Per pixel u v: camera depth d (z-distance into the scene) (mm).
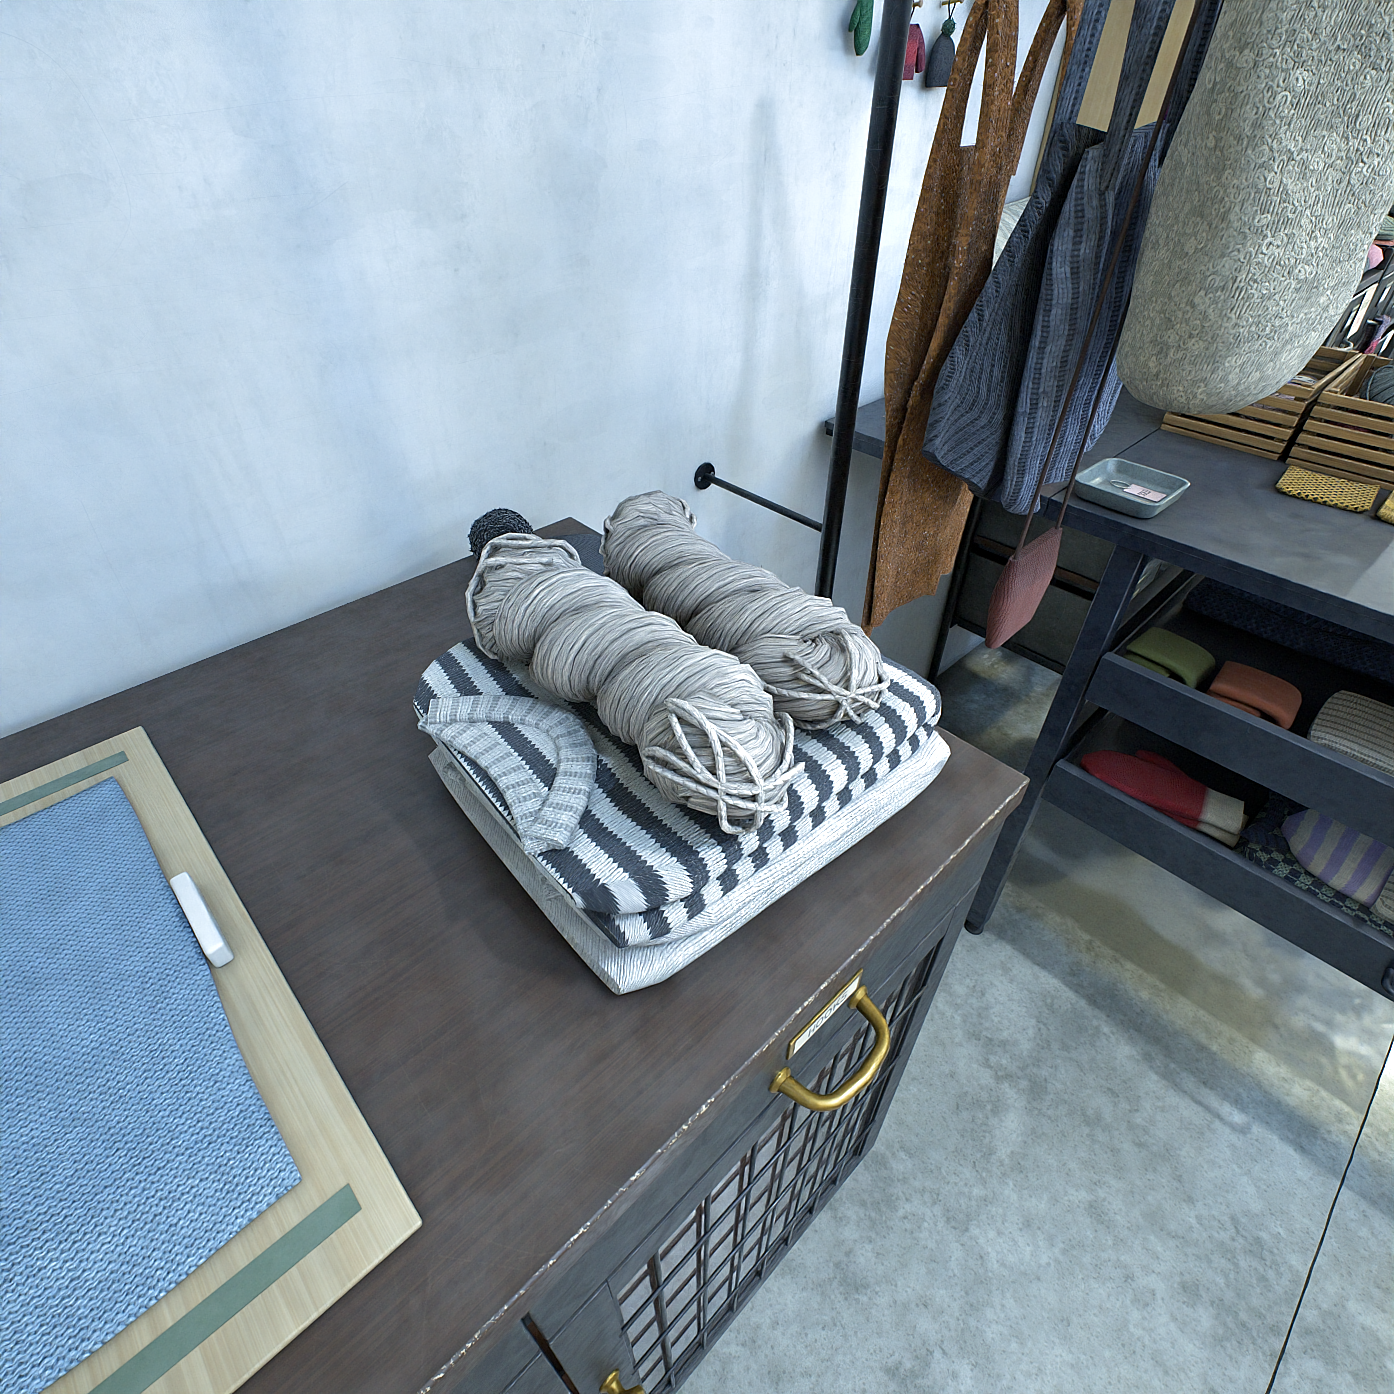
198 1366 342
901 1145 1352
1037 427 737
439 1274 372
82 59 545
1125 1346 1141
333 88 652
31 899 527
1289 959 1633
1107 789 1254
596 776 486
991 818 598
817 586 1110
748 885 482
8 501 633
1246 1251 1233
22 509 641
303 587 841
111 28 548
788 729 429
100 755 642
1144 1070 1453
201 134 608
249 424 729
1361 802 976
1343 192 507
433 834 583
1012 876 1797
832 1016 557
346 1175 401
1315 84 474
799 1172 797
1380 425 1093
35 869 547
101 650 733
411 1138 419
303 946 509
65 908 522
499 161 772
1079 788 1284
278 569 813
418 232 751
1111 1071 1451
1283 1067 1458
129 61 562
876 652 512
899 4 695
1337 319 594
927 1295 1188
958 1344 1143
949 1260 1223
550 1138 419
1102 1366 1124
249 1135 412
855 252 834
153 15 559
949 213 708
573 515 1058
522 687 555
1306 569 946
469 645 584
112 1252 372
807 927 521
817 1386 1106
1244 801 1308
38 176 557
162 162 600
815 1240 1243
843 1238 1245
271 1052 450
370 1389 340
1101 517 1059
